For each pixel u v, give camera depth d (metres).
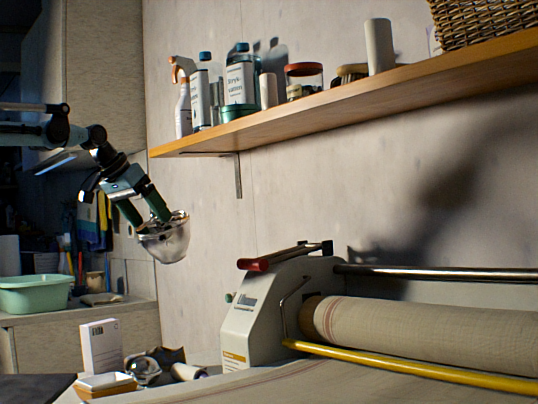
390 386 0.901
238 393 0.961
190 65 1.699
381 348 1.007
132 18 2.254
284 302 1.165
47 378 1.059
